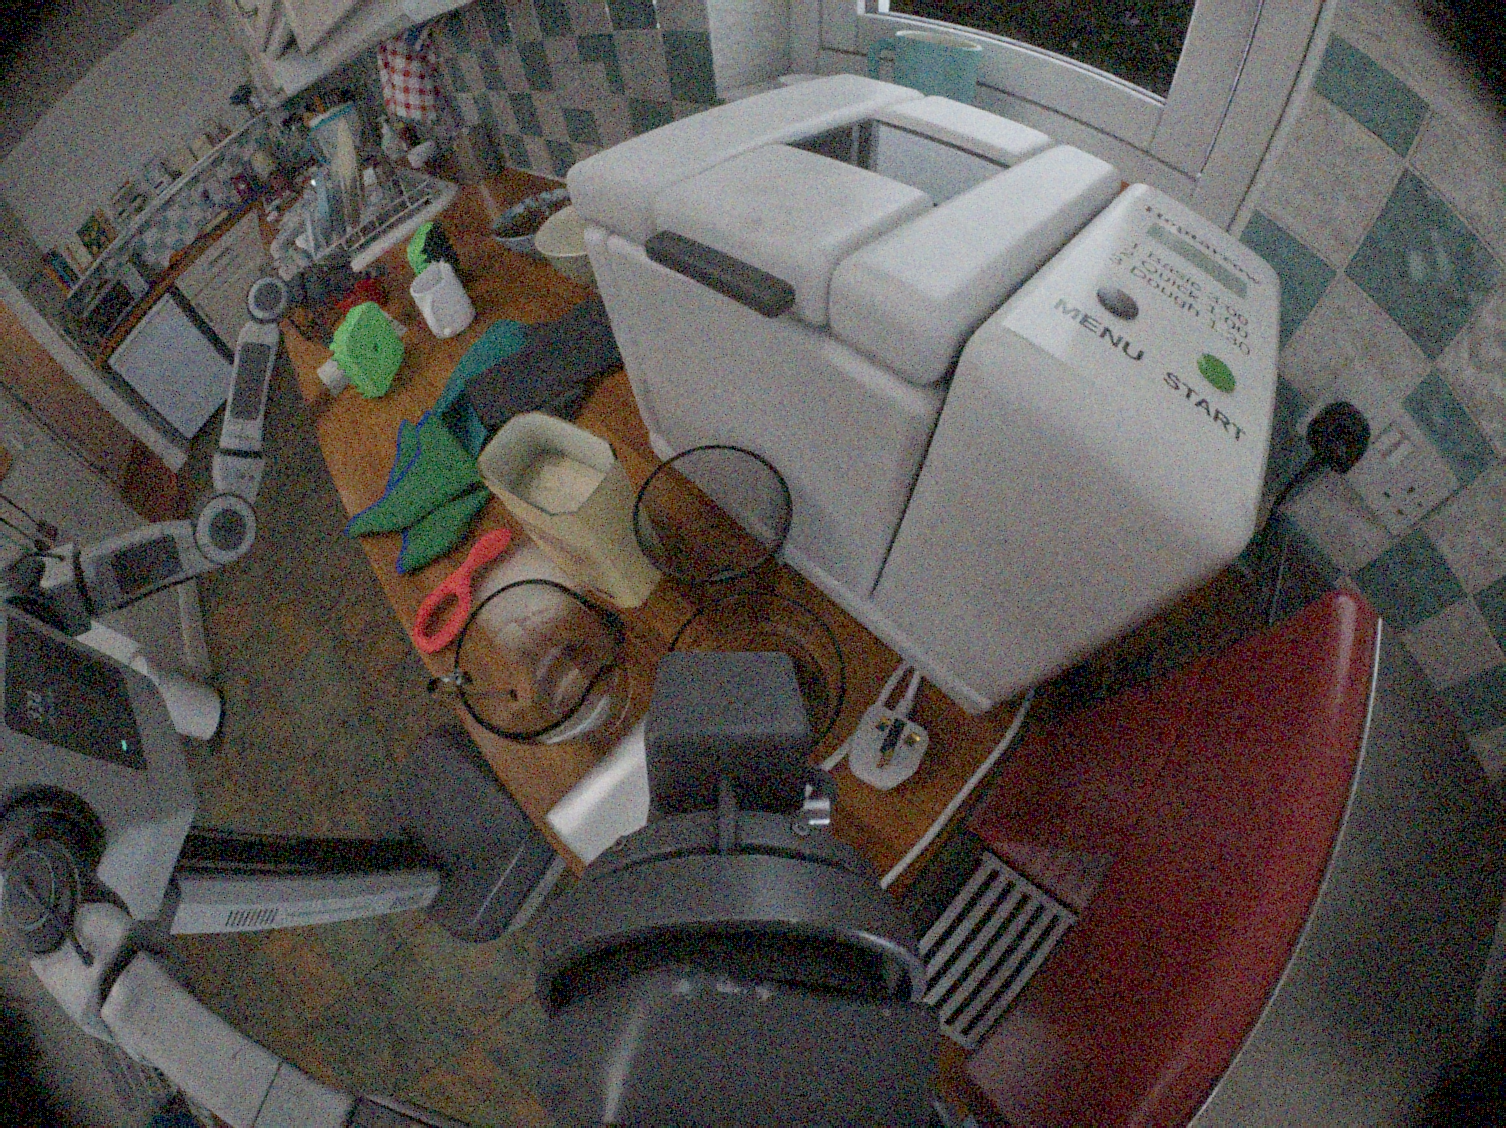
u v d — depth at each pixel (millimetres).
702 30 393
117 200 977
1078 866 182
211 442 2011
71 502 881
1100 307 150
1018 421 152
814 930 60
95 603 298
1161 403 129
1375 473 211
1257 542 359
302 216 1061
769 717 97
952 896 288
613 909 63
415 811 928
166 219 1401
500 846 897
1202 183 279
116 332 1307
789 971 58
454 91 788
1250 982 53
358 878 627
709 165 216
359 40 306
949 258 163
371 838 771
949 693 349
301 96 1549
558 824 341
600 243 264
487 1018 907
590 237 265
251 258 1782
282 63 693
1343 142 108
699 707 100
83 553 287
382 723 1281
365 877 645
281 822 1130
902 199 186
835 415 227
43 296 766
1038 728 310
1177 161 285
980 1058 104
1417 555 199
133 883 192
